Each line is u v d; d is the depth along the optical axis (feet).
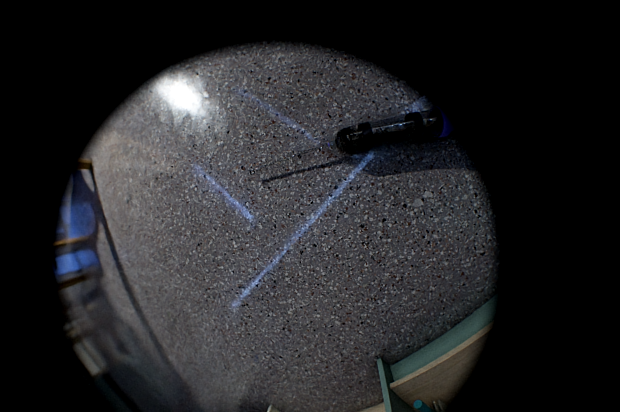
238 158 1.602
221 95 1.439
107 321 4.259
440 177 1.101
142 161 2.012
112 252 2.924
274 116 1.374
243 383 2.662
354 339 1.775
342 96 1.151
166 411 5.127
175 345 3.015
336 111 1.210
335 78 1.111
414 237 1.314
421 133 0.942
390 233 1.376
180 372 3.352
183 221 2.048
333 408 2.213
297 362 2.127
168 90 1.578
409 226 1.304
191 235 2.068
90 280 3.908
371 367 1.809
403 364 1.595
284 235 1.692
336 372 1.985
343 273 1.614
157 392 4.603
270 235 1.738
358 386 1.949
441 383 1.195
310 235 1.612
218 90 1.428
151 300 2.832
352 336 1.773
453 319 1.358
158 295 2.697
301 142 1.384
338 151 1.316
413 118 0.897
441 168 1.077
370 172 1.287
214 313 2.335
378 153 1.218
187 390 3.580
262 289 1.956
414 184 1.195
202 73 1.405
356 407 2.074
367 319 1.664
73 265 4.317
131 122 1.891
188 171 1.822
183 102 1.577
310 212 1.549
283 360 2.192
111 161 2.248
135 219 2.374
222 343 2.485
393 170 1.220
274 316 2.016
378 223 1.387
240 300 2.108
